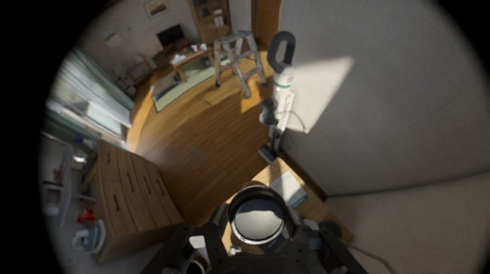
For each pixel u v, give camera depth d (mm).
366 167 517
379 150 397
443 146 157
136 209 512
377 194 528
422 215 214
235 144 1267
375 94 274
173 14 918
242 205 101
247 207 104
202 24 1462
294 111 679
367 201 566
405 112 225
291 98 551
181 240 59
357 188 680
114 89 822
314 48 304
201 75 1607
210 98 1445
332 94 410
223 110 1391
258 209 107
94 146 335
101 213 261
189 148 1214
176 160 1162
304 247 66
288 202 463
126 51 819
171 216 829
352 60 250
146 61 1373
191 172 1141
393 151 341
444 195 165
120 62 874
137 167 744
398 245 229
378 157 421
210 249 56
